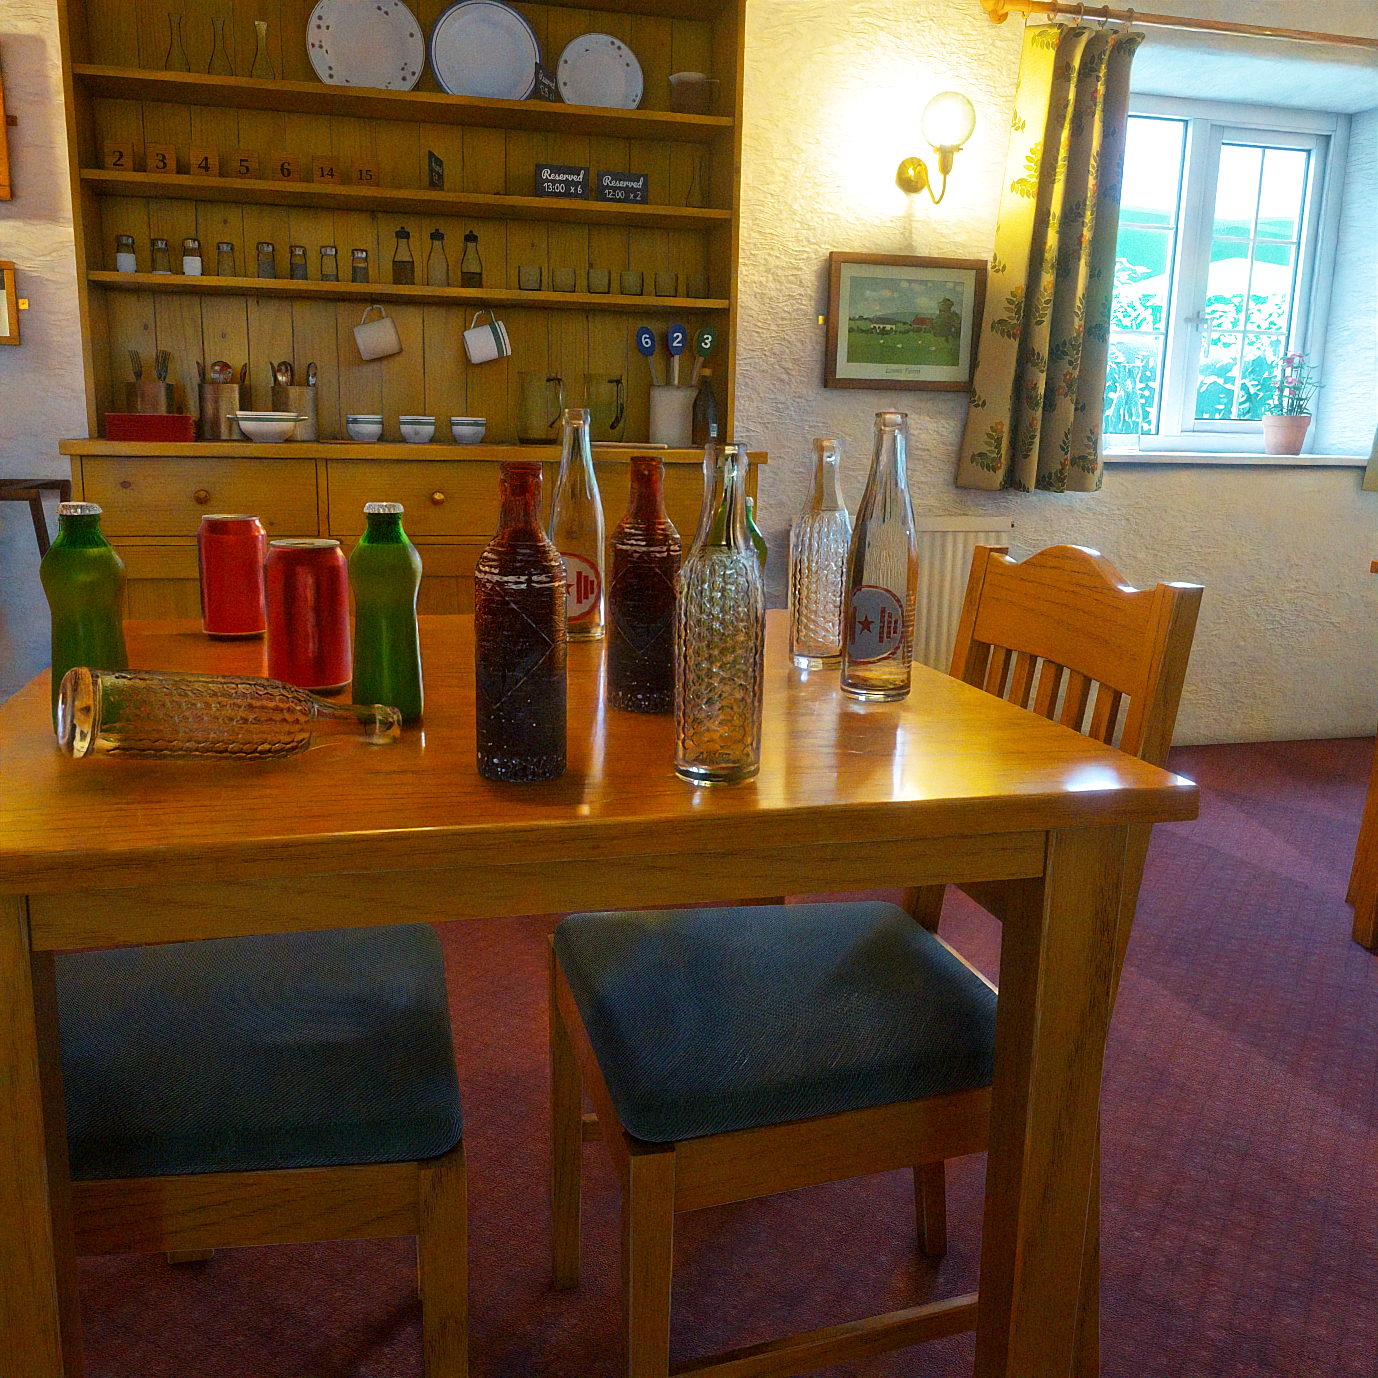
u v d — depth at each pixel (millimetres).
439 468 2853
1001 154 3497
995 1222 946
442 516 2876
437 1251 970
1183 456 3795
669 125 3077
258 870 692
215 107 2986
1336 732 4169
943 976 1213
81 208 2761
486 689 797
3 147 2889
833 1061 1058
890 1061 1066
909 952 1261
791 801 777
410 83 3048
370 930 1295
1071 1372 1185
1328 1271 1511
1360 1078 1966
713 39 3218
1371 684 4162
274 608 1020
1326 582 4041
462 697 1045
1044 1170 904
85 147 2822
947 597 3647
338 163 2942
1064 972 872
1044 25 3305
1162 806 828
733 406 3203
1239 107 3996
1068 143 3357
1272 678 4064
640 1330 1011
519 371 3278
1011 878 853
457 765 841
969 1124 1090
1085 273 3455
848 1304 1437
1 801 743
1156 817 829
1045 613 1232
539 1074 1924
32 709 971
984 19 3412
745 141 3320
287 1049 1034
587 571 1294
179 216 3013
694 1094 1008
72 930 709
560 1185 1421
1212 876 2846
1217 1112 1859
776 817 761
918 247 3492
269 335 3114
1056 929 863
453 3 3049
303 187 2867
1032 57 3336
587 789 792
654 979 1186
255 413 2761
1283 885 2800
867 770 850
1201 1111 1861
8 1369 747
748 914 1350
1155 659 1057
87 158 2840
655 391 3224
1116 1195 1652
